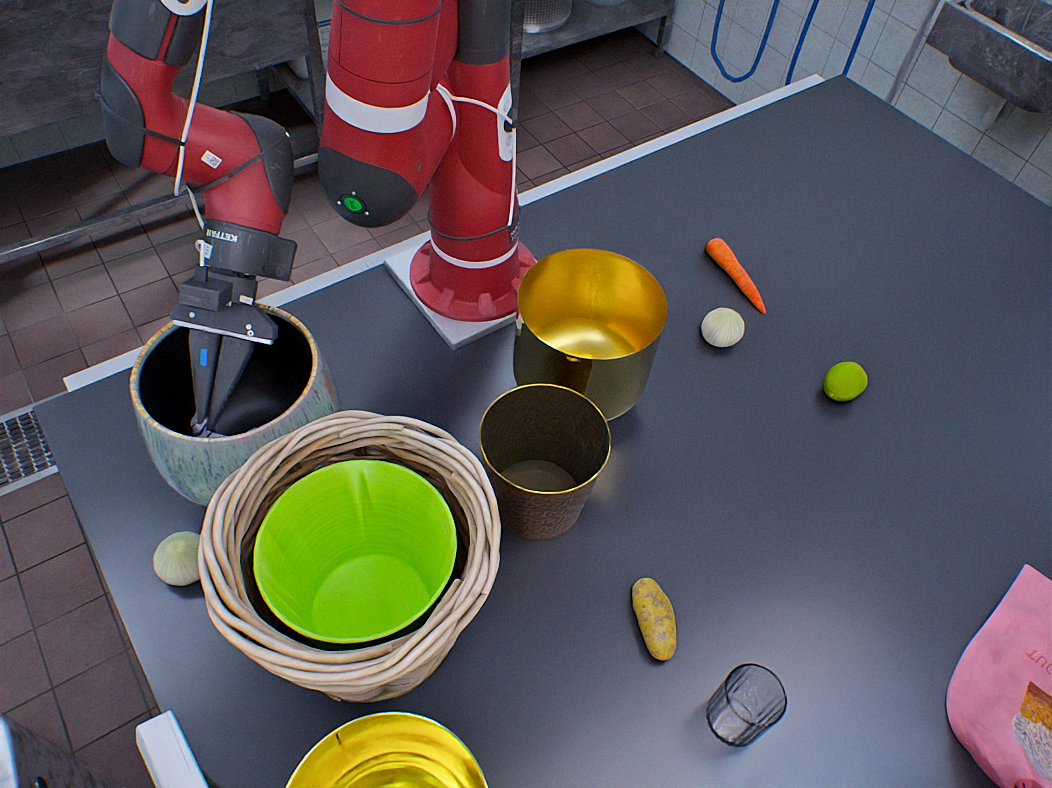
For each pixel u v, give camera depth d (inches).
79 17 74.02
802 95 67.45
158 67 30.41
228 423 43.44
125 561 38.94
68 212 102.41
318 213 105.18
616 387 40.86
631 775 34.47
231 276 35.81
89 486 41.27
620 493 42.92
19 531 75.73
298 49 88.22
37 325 90.93
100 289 94.80
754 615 39.20
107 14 75.15
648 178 59.44
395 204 36.36
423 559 37.39
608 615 38.75
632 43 135.71
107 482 41.47
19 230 99.92
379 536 37.93
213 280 34.21
